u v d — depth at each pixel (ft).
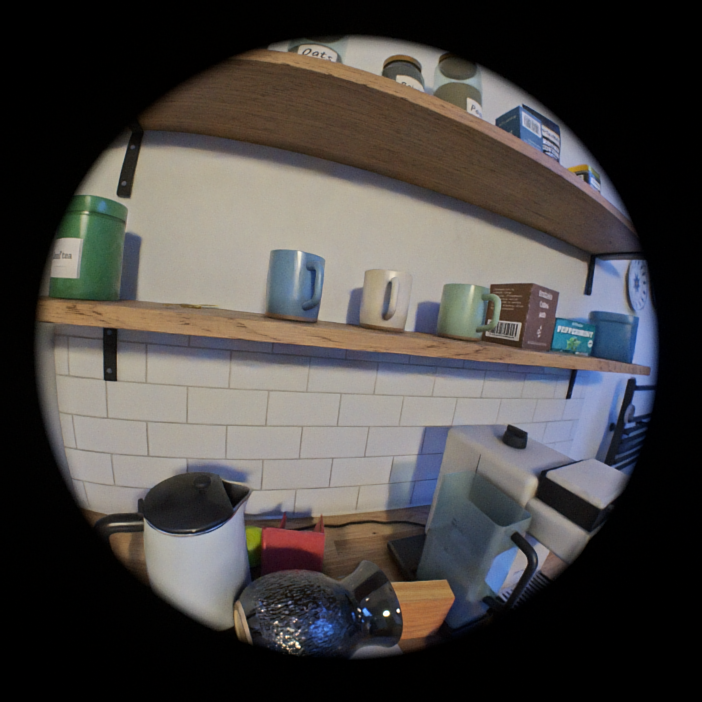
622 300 2.724
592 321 2.071
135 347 1.483
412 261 1.906
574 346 1.921
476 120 1.110
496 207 1.894
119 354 1.462
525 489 1.157
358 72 0.940
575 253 2.364
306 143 1.441
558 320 1.869
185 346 1.563
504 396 2.316
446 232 1.944
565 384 2.548
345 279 1.795
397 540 1.730
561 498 1.018
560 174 1.296
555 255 2.287
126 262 1.423
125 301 1.203
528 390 2.395
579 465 1.158
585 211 1.600
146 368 1.517
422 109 1.055
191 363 1.587
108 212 0.990
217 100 1.086
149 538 0.882
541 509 1.077
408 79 1.152
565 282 2.373
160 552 0.863
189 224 1.488
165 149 1.374
